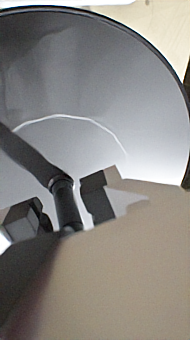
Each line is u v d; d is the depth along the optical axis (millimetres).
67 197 107
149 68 102
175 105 116
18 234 74
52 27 85
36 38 86
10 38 83
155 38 271
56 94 98
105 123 111
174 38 277
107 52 94
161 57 101
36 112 100
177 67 293
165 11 262
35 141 107
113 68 98
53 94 98
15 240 75
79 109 104
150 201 51
